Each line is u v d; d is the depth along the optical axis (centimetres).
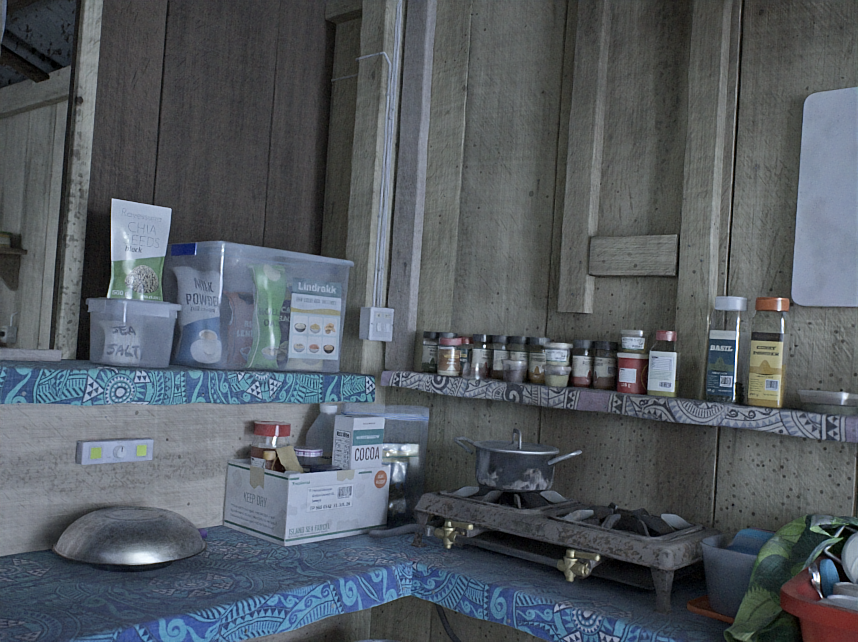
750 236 175.3
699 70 180.4
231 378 192.6
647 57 192.9
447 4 233.2
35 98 383.5
